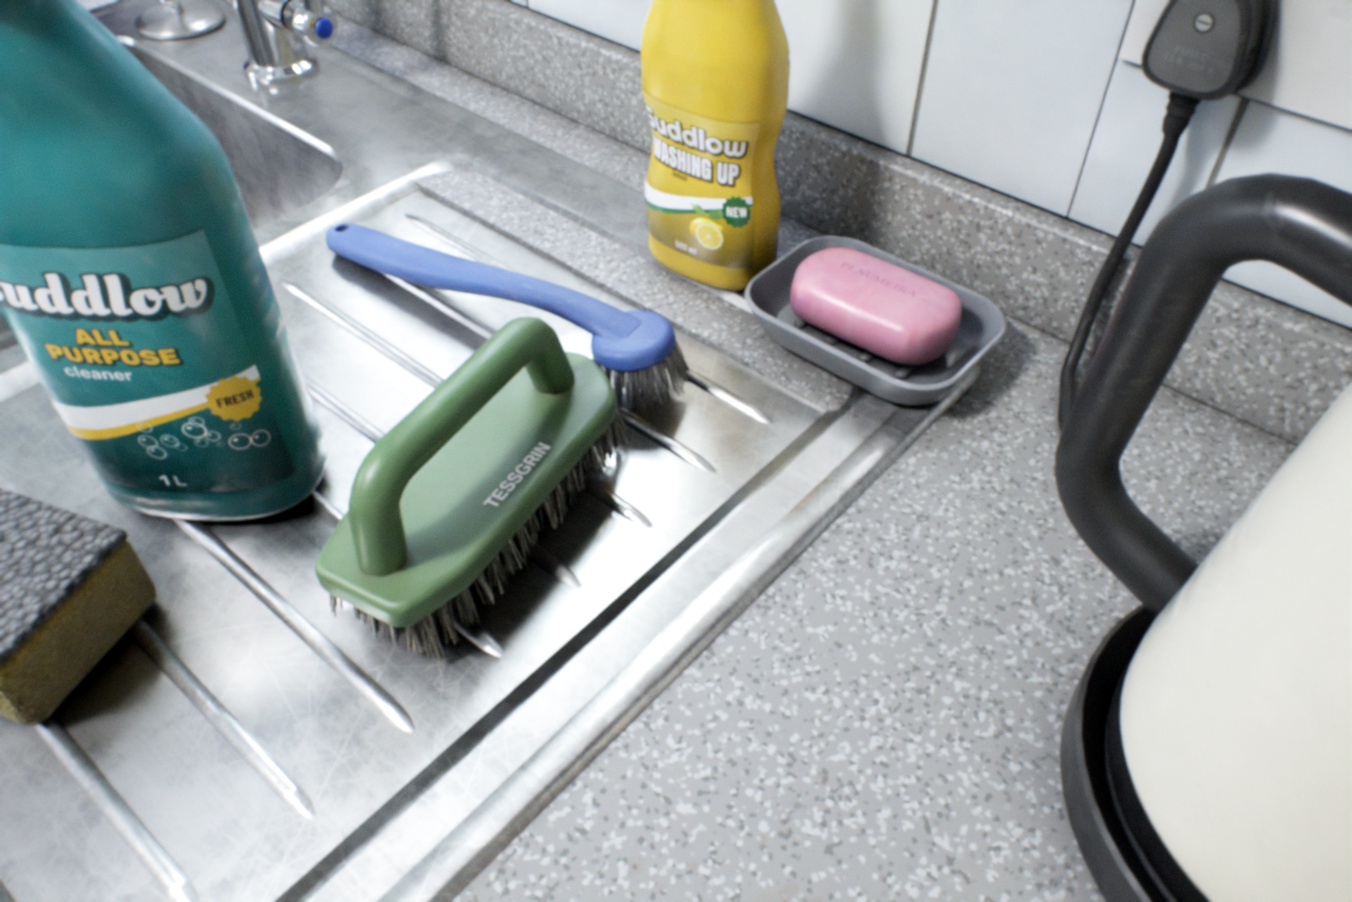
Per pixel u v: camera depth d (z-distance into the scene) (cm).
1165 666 32.8
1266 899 29.3
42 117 33.2
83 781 37.5
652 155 55.7
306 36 70.1
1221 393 50.8
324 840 36.2
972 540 45.5
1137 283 31.4
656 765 37.8
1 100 32.8
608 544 45.7
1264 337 47.8
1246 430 50.5
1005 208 53.5
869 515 46.5
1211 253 29.0
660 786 37.2
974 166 54.5
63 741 38.5
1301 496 27.2
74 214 34.8
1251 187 27.9
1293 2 40.6
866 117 57.3
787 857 35.4
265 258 60.6
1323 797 26.8
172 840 36.2
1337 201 26.5
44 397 52.4
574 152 69.2
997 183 54.2
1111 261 50.0
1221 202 28.4
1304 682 26.6
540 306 52.3
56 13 32.5
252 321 40.1
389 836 35.6
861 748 38.3
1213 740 29.9
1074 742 36.3
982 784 37.4
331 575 39.3
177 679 40.5
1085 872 35.1
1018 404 51.7
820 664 40.9
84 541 39.8
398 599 38.4
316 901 34.1
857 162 57.9
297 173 73.4
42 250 35.7
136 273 36.4
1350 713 25.5
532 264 60.8
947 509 46.7
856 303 50.8
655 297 57.9
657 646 41.1
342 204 64.1
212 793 37.4
